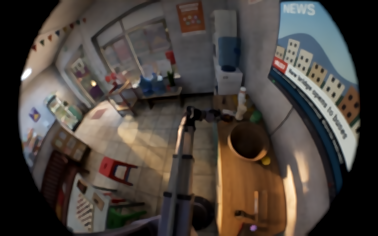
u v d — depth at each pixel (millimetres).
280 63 311
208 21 1152
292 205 193
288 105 404
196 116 523
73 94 2517
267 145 465
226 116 799
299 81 221
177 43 1485
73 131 2203
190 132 406
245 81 1039
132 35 1424
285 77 300
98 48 1485
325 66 89
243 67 1027
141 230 170
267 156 472
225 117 805
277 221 188
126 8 900
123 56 1767
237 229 247
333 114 84
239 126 624
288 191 278
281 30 223
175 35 1374
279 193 313
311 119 177
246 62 917
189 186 253
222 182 476
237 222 280
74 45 1134
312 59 133
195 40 1426
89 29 992
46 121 1159
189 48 1547
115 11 888
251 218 272
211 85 2121
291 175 304
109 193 903
